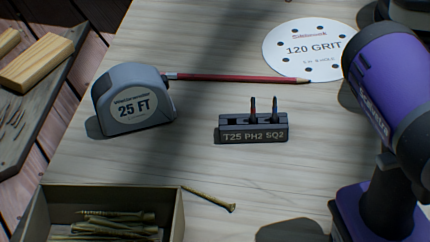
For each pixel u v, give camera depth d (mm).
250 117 783
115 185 685
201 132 808
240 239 703
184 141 800
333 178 753
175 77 869
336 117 816
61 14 2332
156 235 707
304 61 885
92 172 773
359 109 823
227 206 727
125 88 768
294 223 714
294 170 763
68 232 714
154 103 792
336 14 951
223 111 831
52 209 711
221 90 856
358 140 789
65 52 2093
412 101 490
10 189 1816
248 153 783
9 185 1825
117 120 792
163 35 935
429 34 759
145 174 768
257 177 758
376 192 587
